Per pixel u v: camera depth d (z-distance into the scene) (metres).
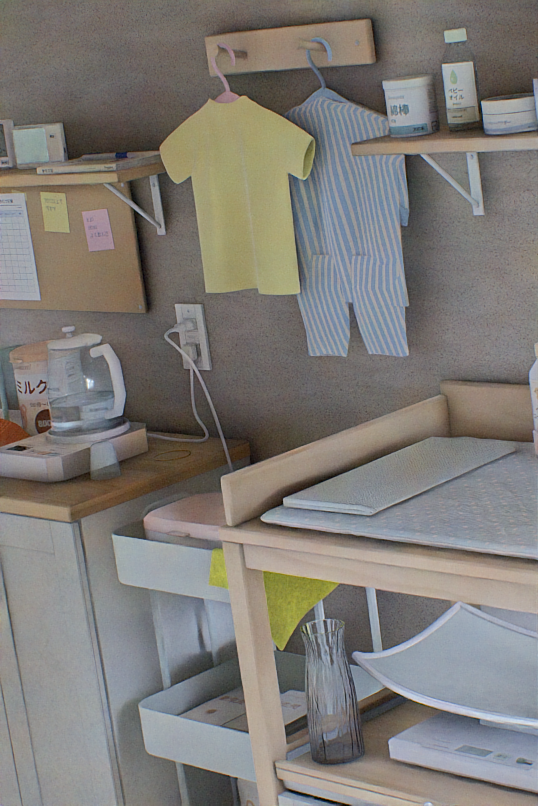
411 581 2.822
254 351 3.728
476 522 2.840
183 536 3.361
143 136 3.801
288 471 3.124
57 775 3.707
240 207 3.541
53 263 4.036
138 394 3.985
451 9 3.225
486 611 3.432
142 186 3.835
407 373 3.477
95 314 4.020
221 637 3.744
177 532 3.380
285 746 3.135
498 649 3.240
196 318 3.805
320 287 3.489
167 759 3.667
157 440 3.864
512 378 3.318
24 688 3.714
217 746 3.391
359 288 3.423
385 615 3.651
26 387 3.932
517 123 3.008
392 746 3.049
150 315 3.906
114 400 3.707
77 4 3.844
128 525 3.506
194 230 3.764
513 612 3.390
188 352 3.814
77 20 3.854
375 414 3.552
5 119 4.075
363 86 3.393
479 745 2.981
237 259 3.568
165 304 3.868
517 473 3.053
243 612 3.075
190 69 3.672
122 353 3.990
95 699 3.562
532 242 3.223
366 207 3.383
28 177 3.767
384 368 3.511
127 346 3.975
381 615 3.658
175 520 3.399
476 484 3.037
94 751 3.602
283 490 3.119
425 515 2.898
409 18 3.290
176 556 3.348
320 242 3.482
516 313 3.280
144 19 3.725
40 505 3.527
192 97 3.685
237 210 3.546
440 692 3.117
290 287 3.482
